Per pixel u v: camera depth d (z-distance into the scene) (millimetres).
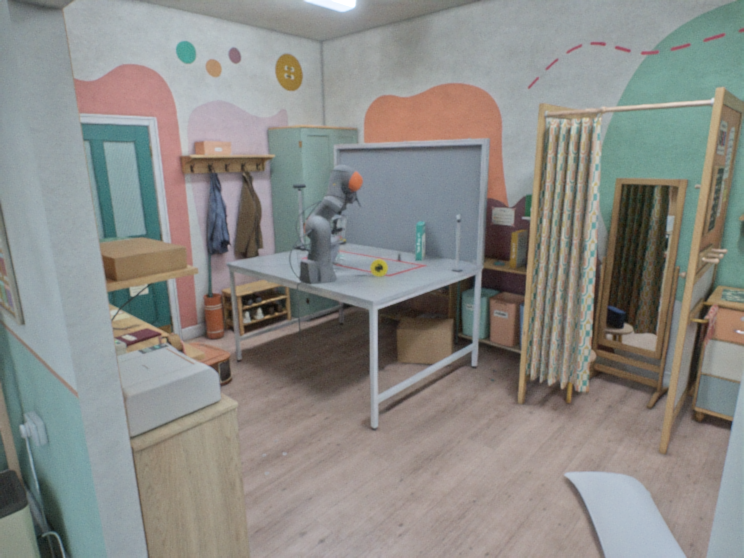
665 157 3325
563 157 2862
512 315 4012
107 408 1442
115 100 3875
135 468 1592
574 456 2782
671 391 2694
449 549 2136
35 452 2067
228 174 4733
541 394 3508
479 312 3850
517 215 4146
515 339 4116
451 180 3810
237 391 3617
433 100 4495
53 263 1284
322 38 5195
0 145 1434
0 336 2109
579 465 2701
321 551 2135
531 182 4006
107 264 1494
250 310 4951
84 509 1612
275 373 3912
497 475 2626
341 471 2678
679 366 2644
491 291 4404
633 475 2611
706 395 3033
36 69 1183
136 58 3943
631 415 3210
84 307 1350
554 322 3051
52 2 1149
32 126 1195
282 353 4312
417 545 2161
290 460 2782
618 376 3775
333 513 2362
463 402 3410
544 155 3010
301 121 5295
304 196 4786
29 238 1411
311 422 3179
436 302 4892
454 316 4475
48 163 1232
